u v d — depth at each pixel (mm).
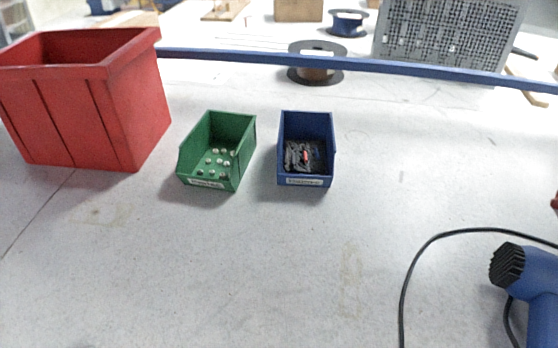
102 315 367
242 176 571
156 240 460
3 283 384
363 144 665
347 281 419
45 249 435
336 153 638
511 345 347
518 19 767
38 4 1336
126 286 400
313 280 419
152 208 509
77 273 410
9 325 340
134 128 547
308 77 894
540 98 847
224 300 393
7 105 487
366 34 1258
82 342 339
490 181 584
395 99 829
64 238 453
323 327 370
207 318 374
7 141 644
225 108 766
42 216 484
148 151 607
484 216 514
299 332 365
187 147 541
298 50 870
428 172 600
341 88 870
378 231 486
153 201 521
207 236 470
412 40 879
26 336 334
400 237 478
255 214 506
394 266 438
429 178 586
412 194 552
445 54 927
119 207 508
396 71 685
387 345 354
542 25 1491
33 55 571
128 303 382
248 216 502
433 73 676
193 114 741
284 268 432
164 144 646
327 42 931
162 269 424
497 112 801
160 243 457
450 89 894
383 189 559
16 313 354
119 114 496
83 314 366
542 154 661
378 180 578
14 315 352
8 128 522
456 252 457
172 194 535
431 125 734
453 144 676
